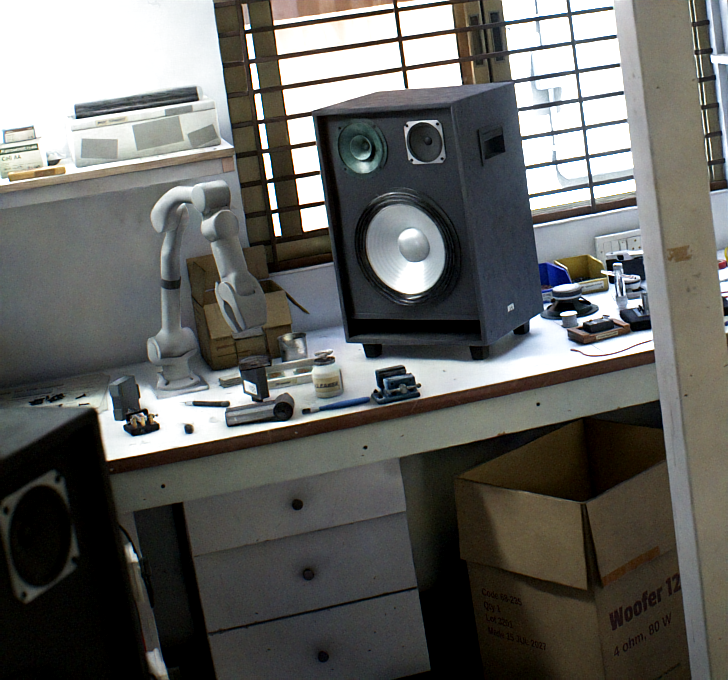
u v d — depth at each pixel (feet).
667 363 9.155
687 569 9.354
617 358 12.559
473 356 12.982
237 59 14.372
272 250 14.459
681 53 8.911
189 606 14.403
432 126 12.751
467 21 15.012
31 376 13.827
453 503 15.136
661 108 8.897
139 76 13.955
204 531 12.023
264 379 12.364
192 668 13.872
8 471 4.677
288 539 12.307
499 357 12.977
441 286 12.931
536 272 13.596
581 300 14.296
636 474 13.071
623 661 11.711
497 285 12.991
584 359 12.619
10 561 4.708
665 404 9.287
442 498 15.098
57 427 4.931
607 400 12.600
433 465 15.047
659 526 11.934
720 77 15.682
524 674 12.151
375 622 12.575
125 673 5.212
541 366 12.573
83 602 5.044
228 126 14.231
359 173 13.125
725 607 9.254
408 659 12.684
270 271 14.518
